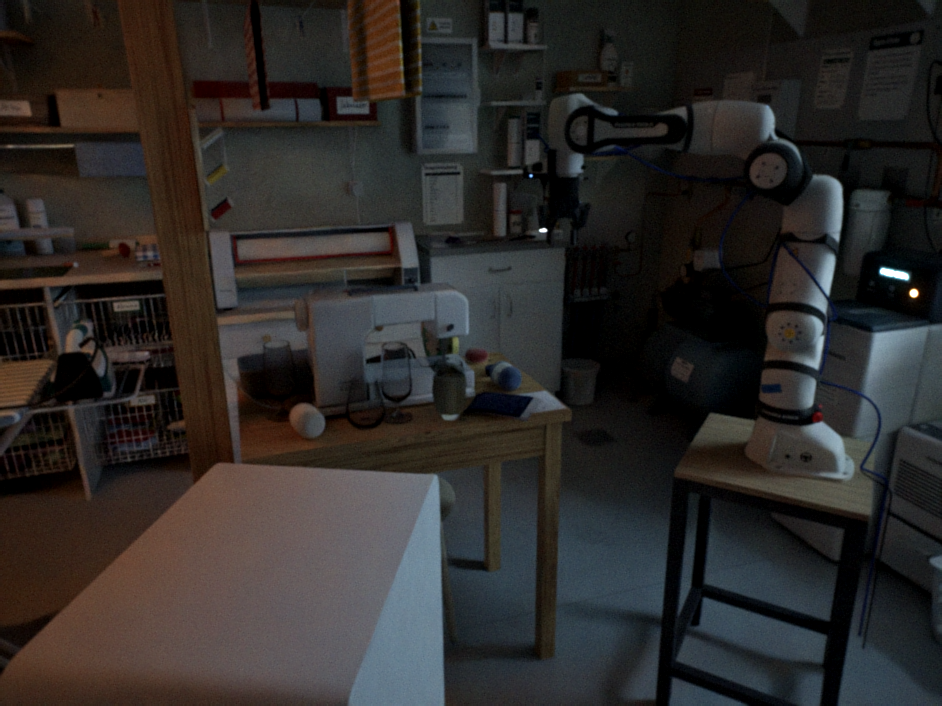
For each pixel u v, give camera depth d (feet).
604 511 8.838
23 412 4.719
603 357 13.453
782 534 8.335
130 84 9.746
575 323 12.615
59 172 9.792
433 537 3.768
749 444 5.467
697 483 5.189
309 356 5.679
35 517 8.917
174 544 3.164
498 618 6.973
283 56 10.223
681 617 6.305
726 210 11.245
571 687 6.133
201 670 2.442
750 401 10.293
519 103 10.924
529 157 11.396
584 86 11.150
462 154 11.447
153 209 4.913
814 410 5.184
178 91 4.751
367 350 9.910
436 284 5.854
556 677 6.242
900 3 8.220
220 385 5.413
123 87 9.732
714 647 6.583
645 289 13.296
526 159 11.388
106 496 9.376
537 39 10.909
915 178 8.181
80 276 8.377
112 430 9.982
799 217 4.784
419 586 3.432
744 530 8.417
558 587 7.421
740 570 7.682
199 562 3.032
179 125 4.811
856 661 6.426
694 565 6.655
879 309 7.503
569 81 11.096
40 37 9.297
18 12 9.156
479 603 7.190
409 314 5.590
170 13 4.612
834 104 9.108
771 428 5.232
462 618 6.979
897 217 8.441
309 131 10.623
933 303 7.096
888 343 7.009
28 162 9.651
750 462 5.364
